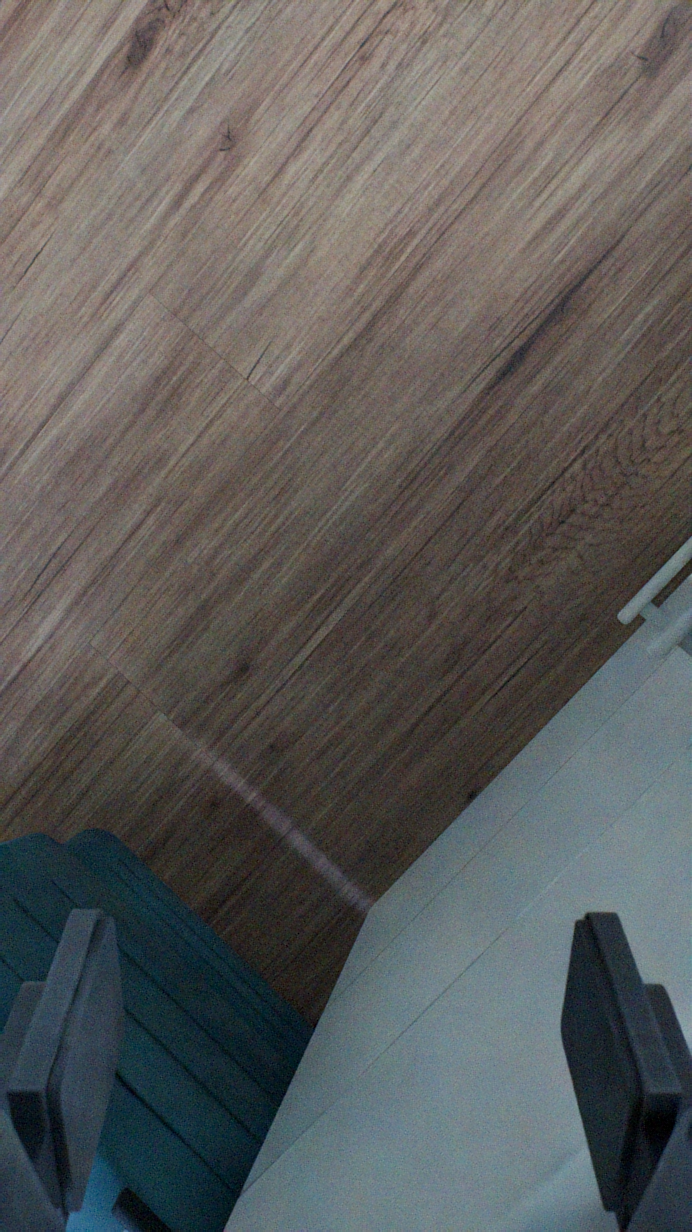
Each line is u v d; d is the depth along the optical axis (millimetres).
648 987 172
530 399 977
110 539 1069
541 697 997
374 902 1044
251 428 1031
